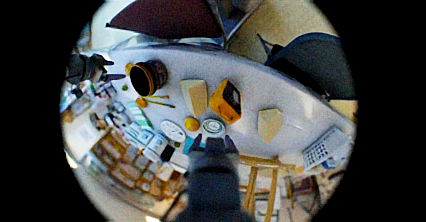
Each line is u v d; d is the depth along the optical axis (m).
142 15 0.154
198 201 0.060
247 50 0.744
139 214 1.341
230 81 0.272
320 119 0.223
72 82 0.075
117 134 2.285
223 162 0.100
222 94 0.183
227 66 0.248
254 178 0.338
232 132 0.397
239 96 0.251
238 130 0.380
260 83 0.246
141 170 2.504
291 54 0.221
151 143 0.509
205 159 0.113
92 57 0.114
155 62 0.270
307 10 0.299
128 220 0.824
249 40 0.683
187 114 0.409
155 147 0.498
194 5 0.144
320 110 0.208
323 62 0.155
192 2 0.133
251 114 0.317
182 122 0.453
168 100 0.393
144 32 0.290
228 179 0.081
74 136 1.173
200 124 0.422
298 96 0.222
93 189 0.820
